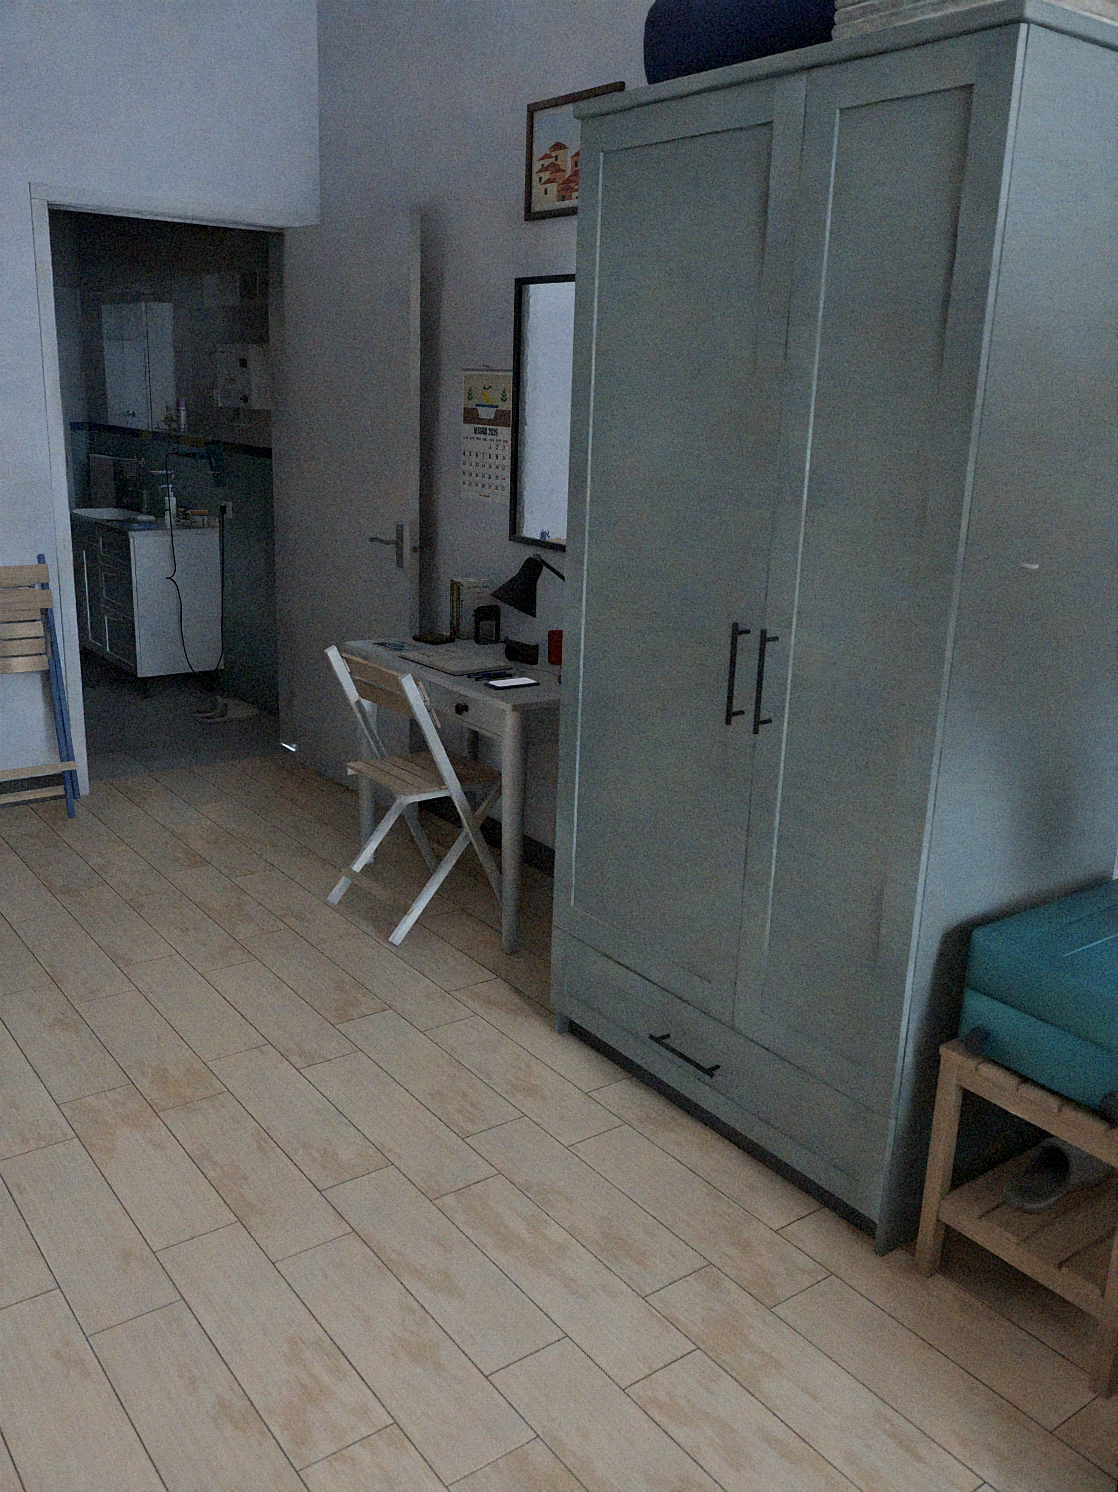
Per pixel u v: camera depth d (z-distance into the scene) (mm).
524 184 3870
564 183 3706
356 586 4796
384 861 4345
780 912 2513
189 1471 1911
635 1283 2347
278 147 4753
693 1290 2334
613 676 2832
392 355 4375
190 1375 2094
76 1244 2396
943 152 1991
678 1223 2520
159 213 4559
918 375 2085
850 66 2098
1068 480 2194
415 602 4538
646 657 2733
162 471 6714
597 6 3504
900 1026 2296
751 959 2588
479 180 4051
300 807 4857
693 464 2535
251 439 5886
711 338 2448
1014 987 2150
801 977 2492
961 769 2212
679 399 2542
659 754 2743
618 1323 2245
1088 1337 2253
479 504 4306
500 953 3679
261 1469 1919
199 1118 2813
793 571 2351
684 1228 2505
